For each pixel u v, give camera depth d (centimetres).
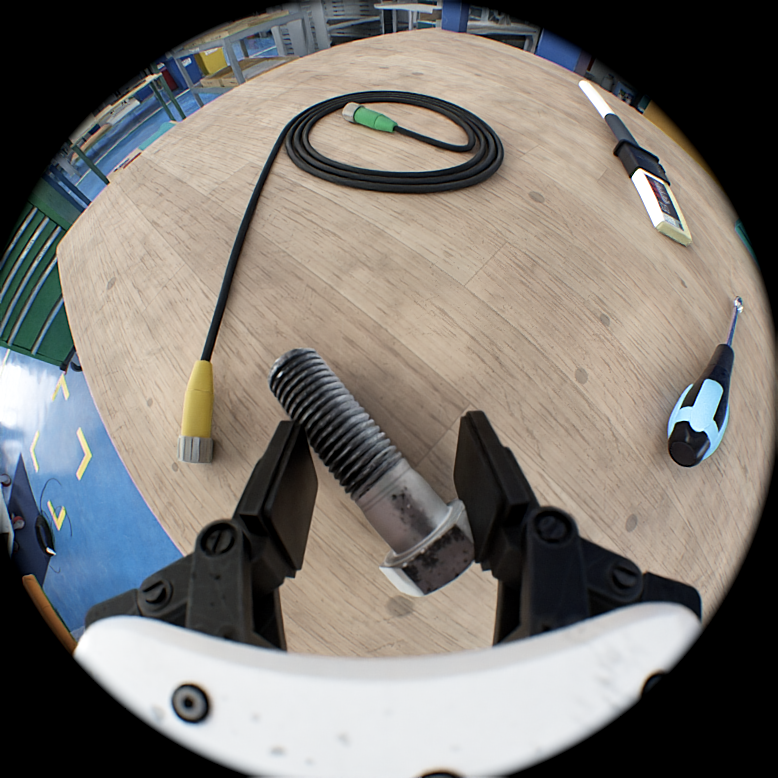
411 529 8.1
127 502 99.8
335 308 12.7
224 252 13.8
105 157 178.3
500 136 15.1
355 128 15.7
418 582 7.2
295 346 12.5
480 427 7.9
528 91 17.2
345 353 12.3
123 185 17.3
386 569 8.3
